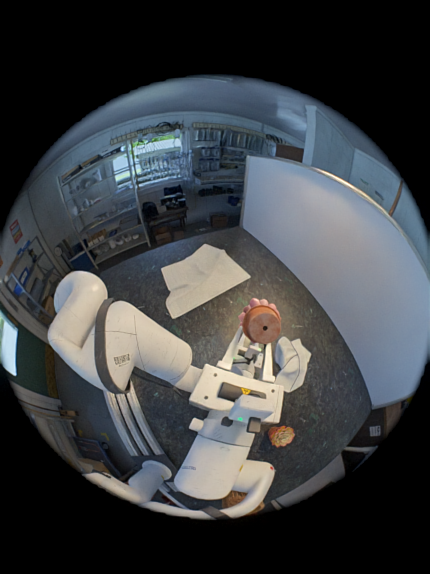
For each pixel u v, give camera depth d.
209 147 1.512
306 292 0.764
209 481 0.052
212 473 0.063
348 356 0.511
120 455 0.547
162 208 1.962
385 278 0.269
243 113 0.839
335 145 0.458
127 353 0.156
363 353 0.431
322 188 0.393
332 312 0.634
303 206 0.557
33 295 0.768
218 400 0.163
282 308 0.701
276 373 0.517
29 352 0.497
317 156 0.682
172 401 0.451
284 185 0.583
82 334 0.165
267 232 0.920
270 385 0.187
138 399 0.437
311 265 0.689
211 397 0.166
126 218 2.043
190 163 1.718
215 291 0.755
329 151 0.581
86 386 1.005
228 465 0.074
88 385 1.021
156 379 0.500
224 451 0.091
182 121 0.893
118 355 0.143
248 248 0.981
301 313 0.682
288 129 1.097
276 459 0.262
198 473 0.063
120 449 0.612
